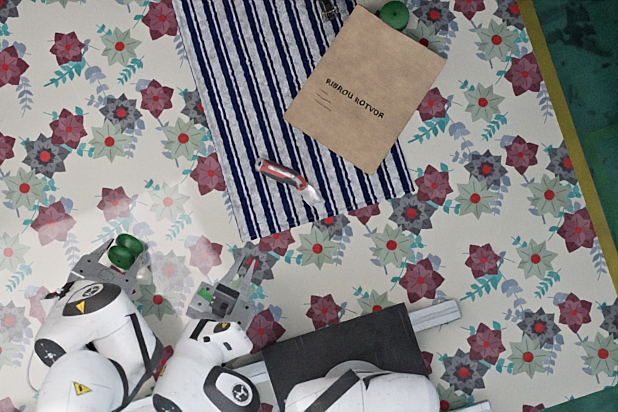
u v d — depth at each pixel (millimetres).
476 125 2588
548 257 2563
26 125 2585
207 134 2584
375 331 2501
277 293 2553
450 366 2540
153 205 2570
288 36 2600
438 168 2579
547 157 2583
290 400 2131
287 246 2563
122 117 2587
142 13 2608
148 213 2568
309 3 2607
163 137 2583
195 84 2590
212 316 2295
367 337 2499
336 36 2590
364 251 2562
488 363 2541
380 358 2495
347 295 2553
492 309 2552
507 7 2613
